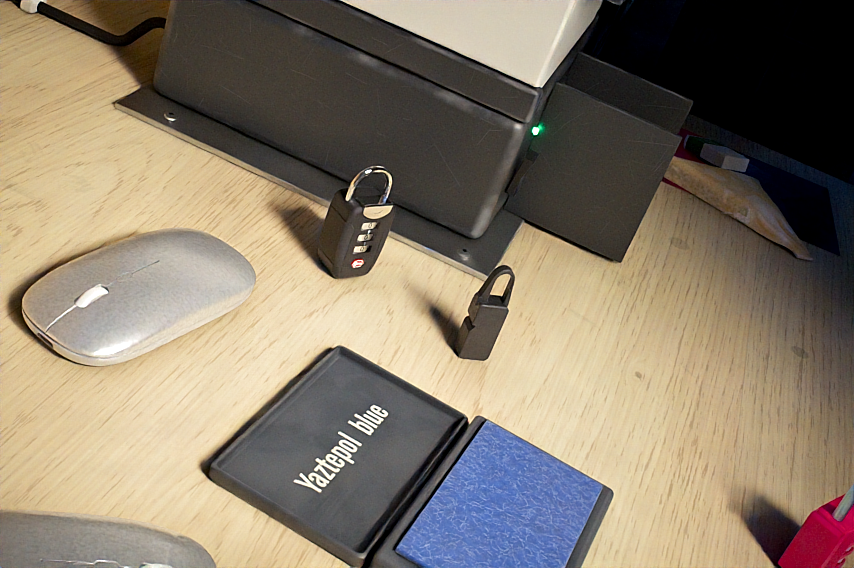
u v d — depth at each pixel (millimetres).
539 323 606
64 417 434
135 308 471
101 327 460
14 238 518
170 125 647
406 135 630
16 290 487
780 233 796
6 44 673
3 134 589
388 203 563
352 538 427
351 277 580
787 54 3378
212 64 649
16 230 523
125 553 362
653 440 550
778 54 3384
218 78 651
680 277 707
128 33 707
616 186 667
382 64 620
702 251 750
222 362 492
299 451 458
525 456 483
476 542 429
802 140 3423
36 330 460
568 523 456
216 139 651
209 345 499
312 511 432
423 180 638
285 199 628
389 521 434
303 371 505
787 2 3345
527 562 429
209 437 451
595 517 468
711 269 732
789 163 955
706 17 3407
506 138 613
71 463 416
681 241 753
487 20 590
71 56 688
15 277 494
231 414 466
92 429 433
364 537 430
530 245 677
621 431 547
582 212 680
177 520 409
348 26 615
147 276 487
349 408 491
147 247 505
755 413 601
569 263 674
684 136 923
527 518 450
